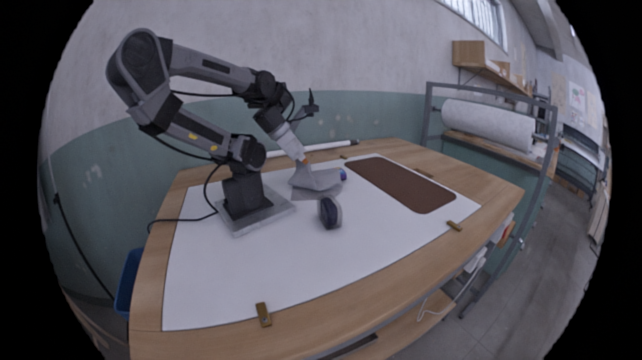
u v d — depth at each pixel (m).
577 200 1.532
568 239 0.991
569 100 1.911
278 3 0.623
